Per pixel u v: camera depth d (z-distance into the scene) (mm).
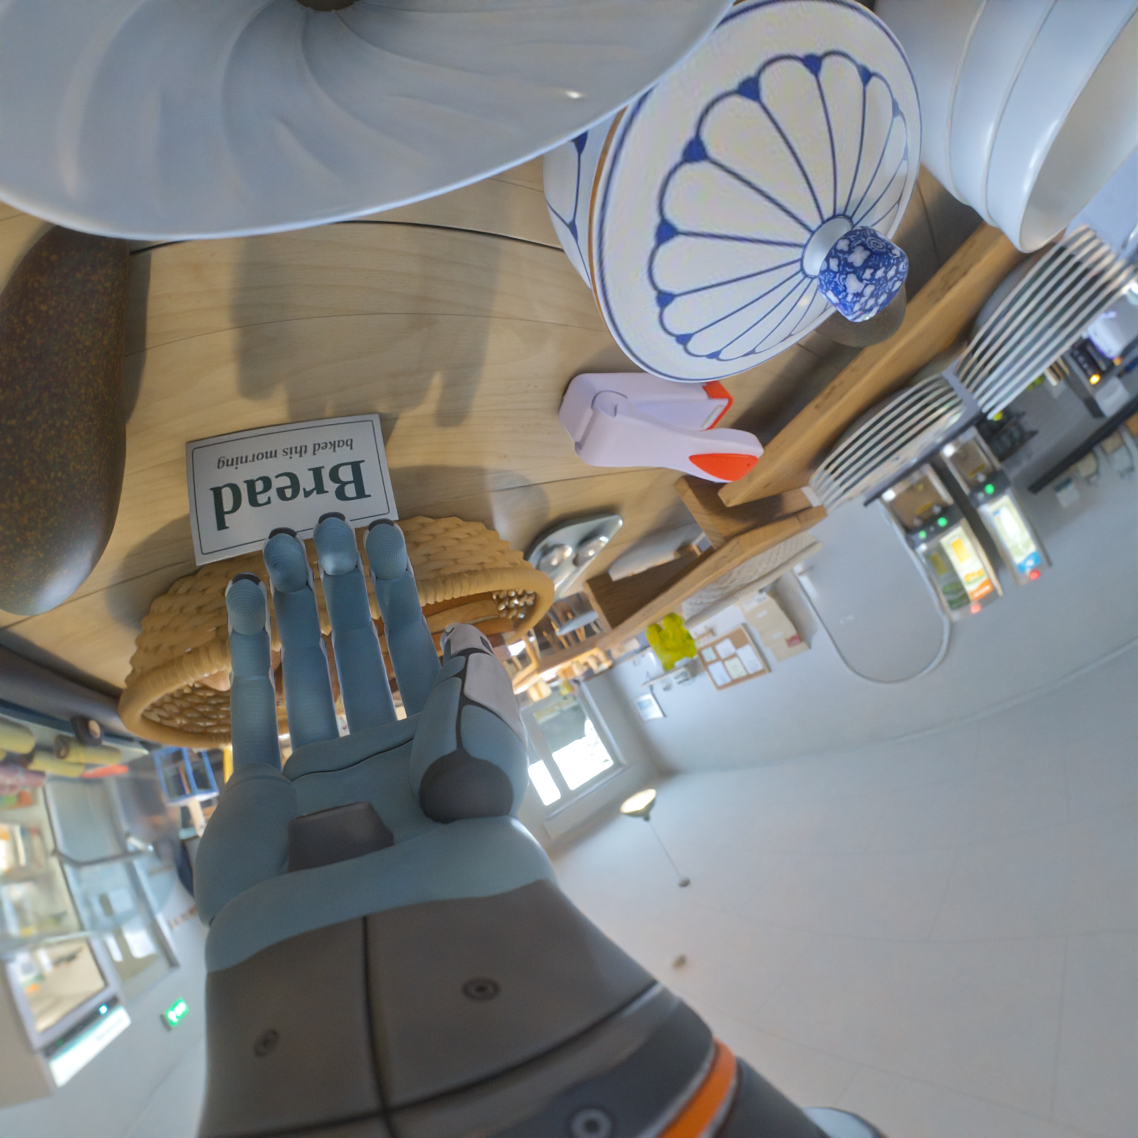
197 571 154
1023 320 128
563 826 4200
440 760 61
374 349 120
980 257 106
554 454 247
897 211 61
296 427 126
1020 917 425
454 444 192
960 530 1458
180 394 83
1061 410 974
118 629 136
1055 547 1200
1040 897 415
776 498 466
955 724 1878
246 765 71
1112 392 552
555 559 399
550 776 4722
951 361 260
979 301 154
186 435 96
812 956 1027
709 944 1488
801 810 2345
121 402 54
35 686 75
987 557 1438
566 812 4308
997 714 1570
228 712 241
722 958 1328
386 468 148
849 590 2509
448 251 100
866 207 51
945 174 53
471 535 247
